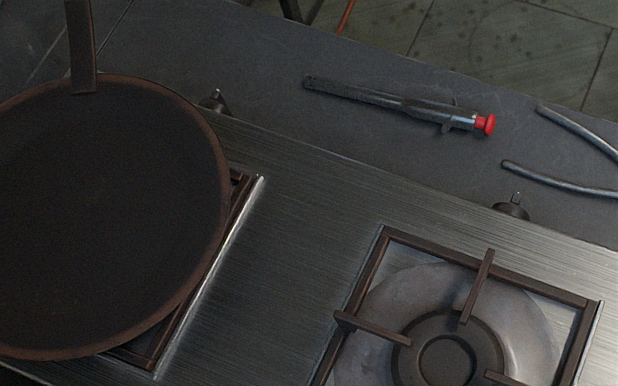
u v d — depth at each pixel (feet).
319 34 2.242
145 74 2.224
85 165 1.537
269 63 2.213
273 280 1.588
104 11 2.322
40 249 1.471
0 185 1.530
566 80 5.399
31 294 1.437
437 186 2.032
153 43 2.265
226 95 2.180
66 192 1.516
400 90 2.152
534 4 5.668
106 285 1.435
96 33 2.292
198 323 1.562
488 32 5.594
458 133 2.089
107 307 1.413
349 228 1.622
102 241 1.470
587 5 5.634
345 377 1.498
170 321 1.529
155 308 1.377
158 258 1.449
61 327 1.392
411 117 2.117
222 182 1.466
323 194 1.657
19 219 1.499
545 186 2.013
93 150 1.549
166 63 2.235
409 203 1.636
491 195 2.012
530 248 1.581
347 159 1.687
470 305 1.392
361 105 2.141
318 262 1.597
